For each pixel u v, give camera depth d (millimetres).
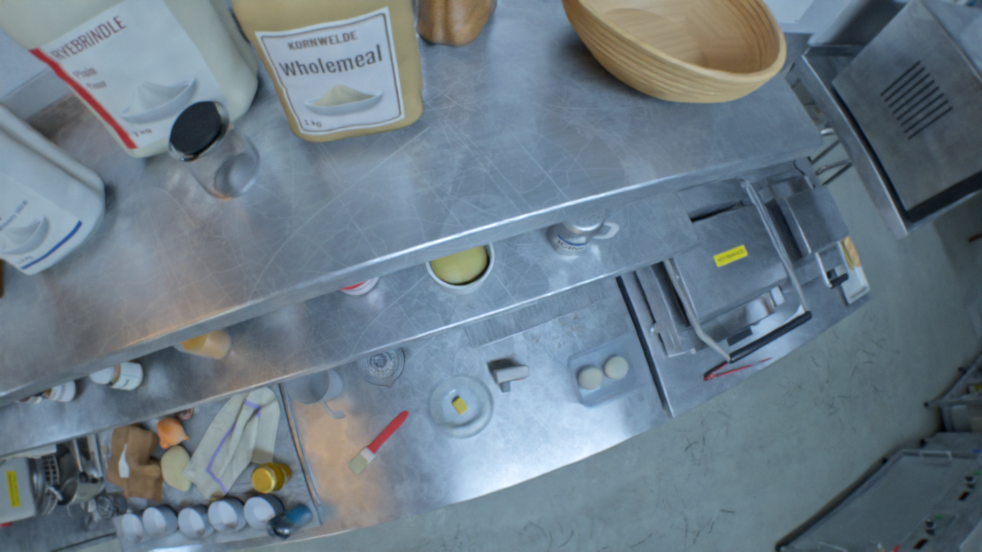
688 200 1057
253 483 881
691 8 377
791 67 807
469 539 1791
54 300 299
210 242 318
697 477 1874
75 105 350
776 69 280
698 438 1931
